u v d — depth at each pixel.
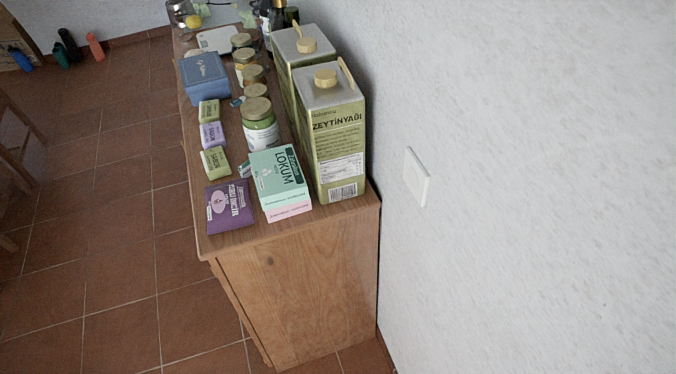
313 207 0.941
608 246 0.343
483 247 0.564
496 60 0.421
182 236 1.953
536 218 0.432
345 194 0.934
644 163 0.285
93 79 2.968
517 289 0.509
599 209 0.342
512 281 0.516
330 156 0.830
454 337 0.777
